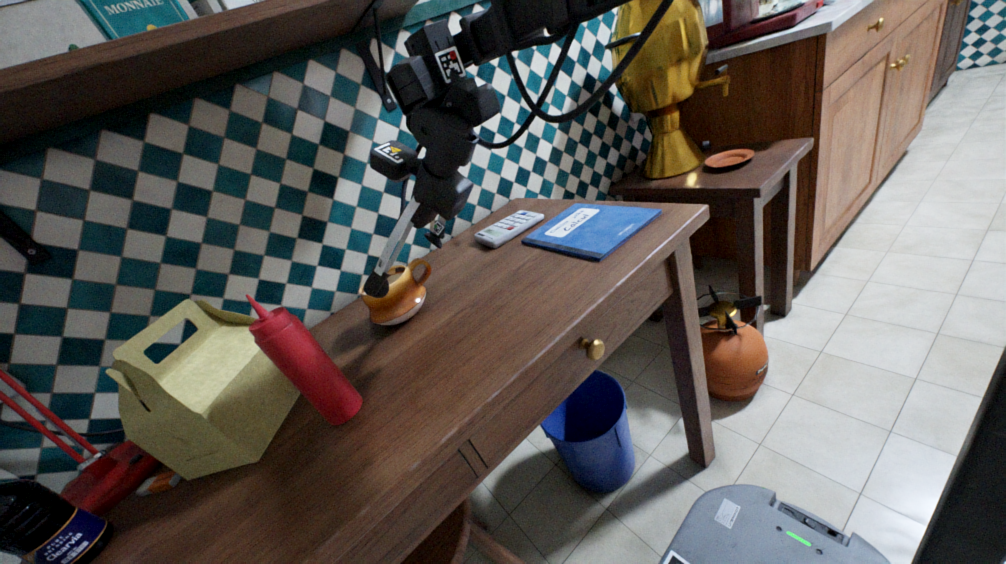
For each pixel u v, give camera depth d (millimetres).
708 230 1480
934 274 1204
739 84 1118
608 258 597
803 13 988
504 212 982
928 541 316
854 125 1194
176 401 441
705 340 1070
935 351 1007
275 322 425
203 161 659
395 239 503
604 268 577
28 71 397
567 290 564
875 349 1072
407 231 525
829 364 1086
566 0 298
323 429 503
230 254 712
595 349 543
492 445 509
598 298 519
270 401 543
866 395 980
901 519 762
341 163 787
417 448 413
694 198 1067
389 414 478
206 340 543
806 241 1229
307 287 804
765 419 1024
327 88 742
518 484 1133
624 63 262
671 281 685
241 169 693
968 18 2209
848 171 1265
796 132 1079
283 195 740
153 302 664
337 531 363
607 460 929
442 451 412
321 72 730
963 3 1929
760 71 1062
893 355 1039
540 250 713
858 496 817
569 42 311
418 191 470
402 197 532
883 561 612
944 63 1989
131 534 470
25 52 523
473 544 666
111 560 445
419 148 501
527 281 632
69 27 541
